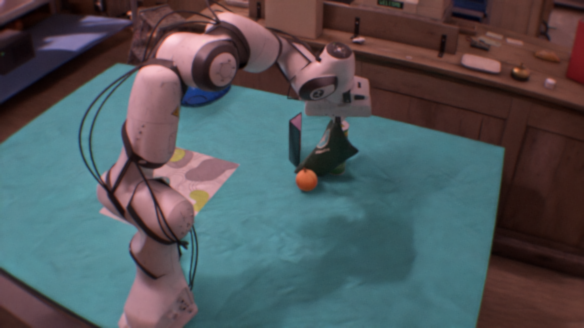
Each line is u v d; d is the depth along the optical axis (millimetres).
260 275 1353
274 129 1951
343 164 1707
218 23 1031
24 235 1433
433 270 1368
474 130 2141
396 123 2004
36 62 3730
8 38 3635
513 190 2210
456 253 1420
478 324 2055
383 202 1608
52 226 1475
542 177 2108
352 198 1623
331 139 1585
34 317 1740
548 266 2295
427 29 2108
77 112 2059
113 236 1454
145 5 4761
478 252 1422
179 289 1190
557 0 6004
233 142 1875
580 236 2169
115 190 1026
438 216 1554
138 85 963
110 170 1058
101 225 1491
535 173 2114
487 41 2289
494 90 1975
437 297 1287
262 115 2036
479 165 1780
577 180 2033
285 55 1342
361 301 1282
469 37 2305
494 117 2064
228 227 1504
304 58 1326
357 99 1420
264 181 1688
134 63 3184
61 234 1448
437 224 1523
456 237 1475
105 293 1273
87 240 1434
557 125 1937
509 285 2233
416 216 1554
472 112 2099
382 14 2158
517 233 2308
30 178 1673
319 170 1641
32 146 1843
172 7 4400
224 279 1337
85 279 1308
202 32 2427
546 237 2260
